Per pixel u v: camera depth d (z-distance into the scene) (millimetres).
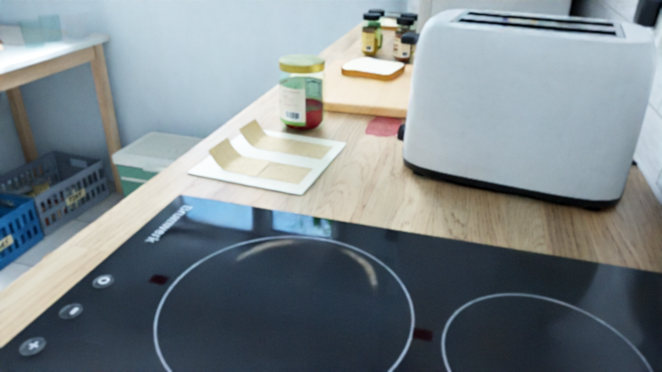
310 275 462
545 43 531
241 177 641
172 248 495
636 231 550
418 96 617
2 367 362
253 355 376
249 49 2072
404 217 567
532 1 1216
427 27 592
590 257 506
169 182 631
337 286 449
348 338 393
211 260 479
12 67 1741
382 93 914
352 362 372
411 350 383
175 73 2215
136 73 2269
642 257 507
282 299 432
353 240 514
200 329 399
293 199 599
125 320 406
